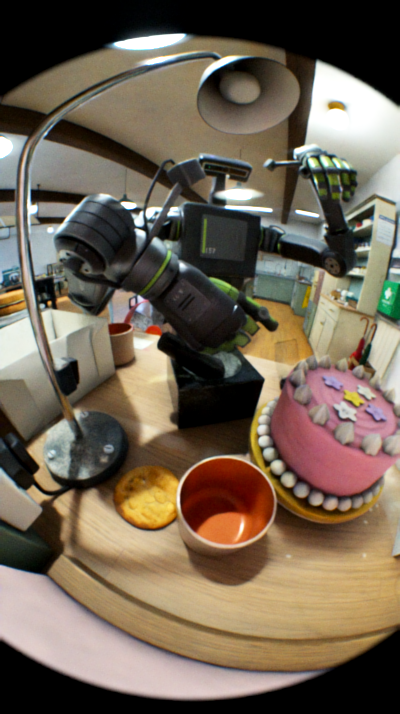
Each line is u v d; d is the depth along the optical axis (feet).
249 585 0.356
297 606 0.261
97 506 0.566
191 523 0.552
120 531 0.501
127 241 0.512
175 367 0.949
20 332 1.146
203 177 0.413
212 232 1.712
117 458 0.707
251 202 13.193
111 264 0.504
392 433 0.387
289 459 0.532
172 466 0.758
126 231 0.483
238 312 0.663
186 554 0.456
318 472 0.441
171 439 0.883
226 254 1.879
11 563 0.210
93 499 0.587
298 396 0.520
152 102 2.445
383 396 0.542
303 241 1.579
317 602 0.253
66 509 0.525
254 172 7.526
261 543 0.481
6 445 0.382
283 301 19.151
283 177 7.330
